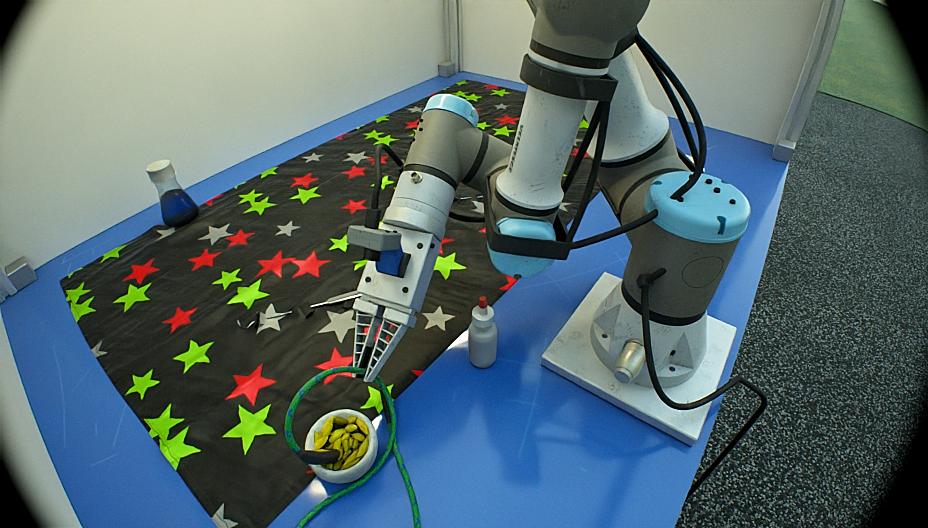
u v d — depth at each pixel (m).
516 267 0.397
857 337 1.519
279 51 0.901
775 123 0.898
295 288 0.615
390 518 0.378
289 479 0.406
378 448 0.431
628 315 0.440
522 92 1.194
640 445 0.421
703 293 0.388
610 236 0.376
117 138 0.714
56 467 0.403
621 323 0.449
